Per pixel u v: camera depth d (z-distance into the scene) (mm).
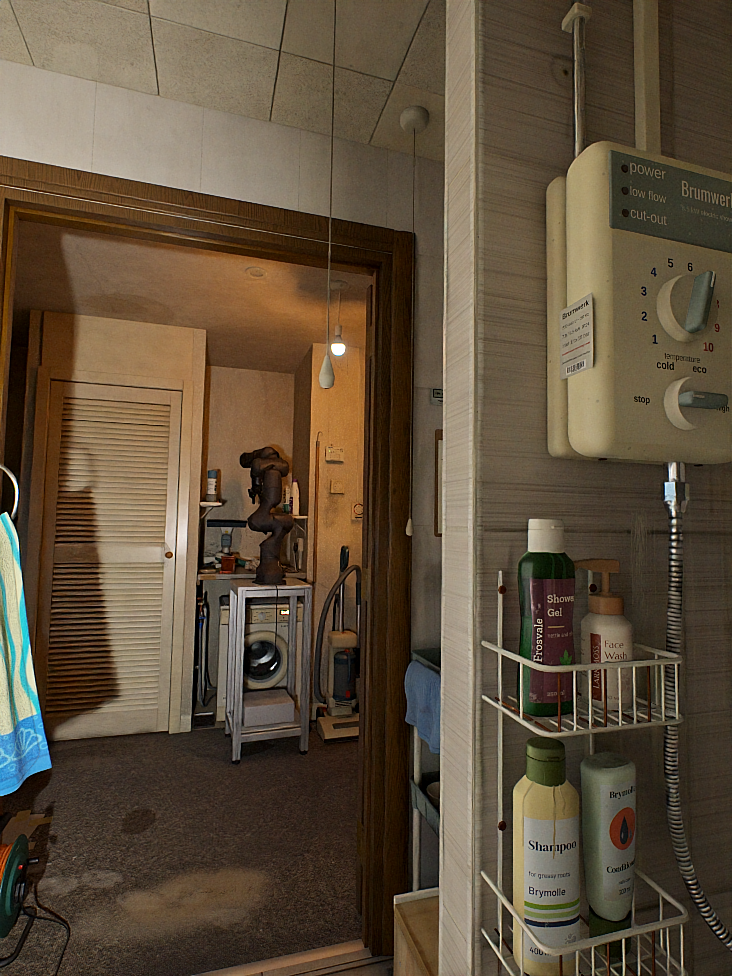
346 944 1499
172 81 1380
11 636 1175
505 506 567
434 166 1664
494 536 561
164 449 3082
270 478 2898
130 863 1843
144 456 3062
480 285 573
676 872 604
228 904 1653
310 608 2787
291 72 1348
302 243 1524
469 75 602
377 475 1569
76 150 1364
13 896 1466
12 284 1347
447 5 666
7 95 1325
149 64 1330
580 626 586
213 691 3737
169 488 3067
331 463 3364
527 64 609
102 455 2992
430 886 1523
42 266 2425
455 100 636
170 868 1820
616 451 516
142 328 3072
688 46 684
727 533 656
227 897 1683
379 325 1603
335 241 1542
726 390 544
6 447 3501
